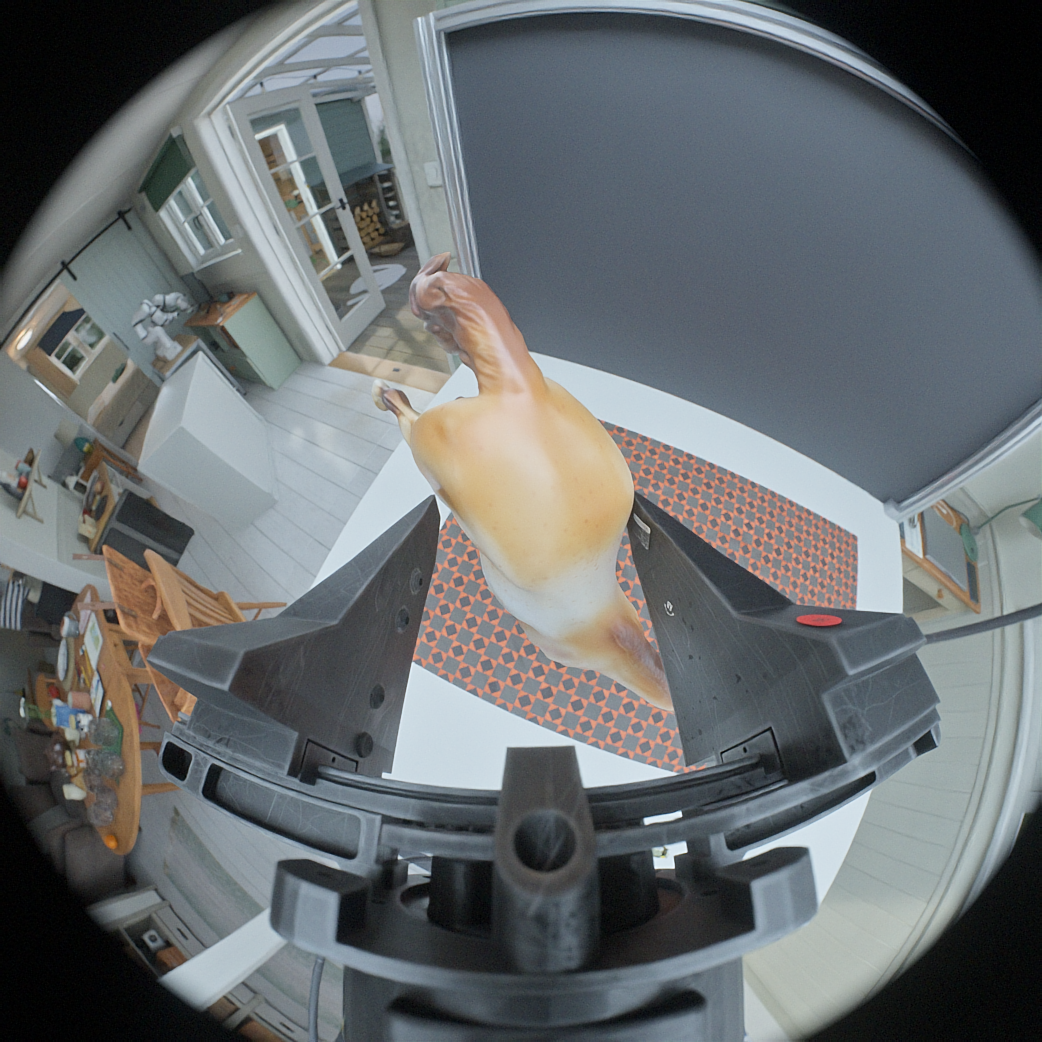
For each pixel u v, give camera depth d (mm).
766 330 362
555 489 73
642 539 90
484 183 326
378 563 69
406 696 391
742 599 55
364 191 2469
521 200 340
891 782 515
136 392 2071
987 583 431
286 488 1617
